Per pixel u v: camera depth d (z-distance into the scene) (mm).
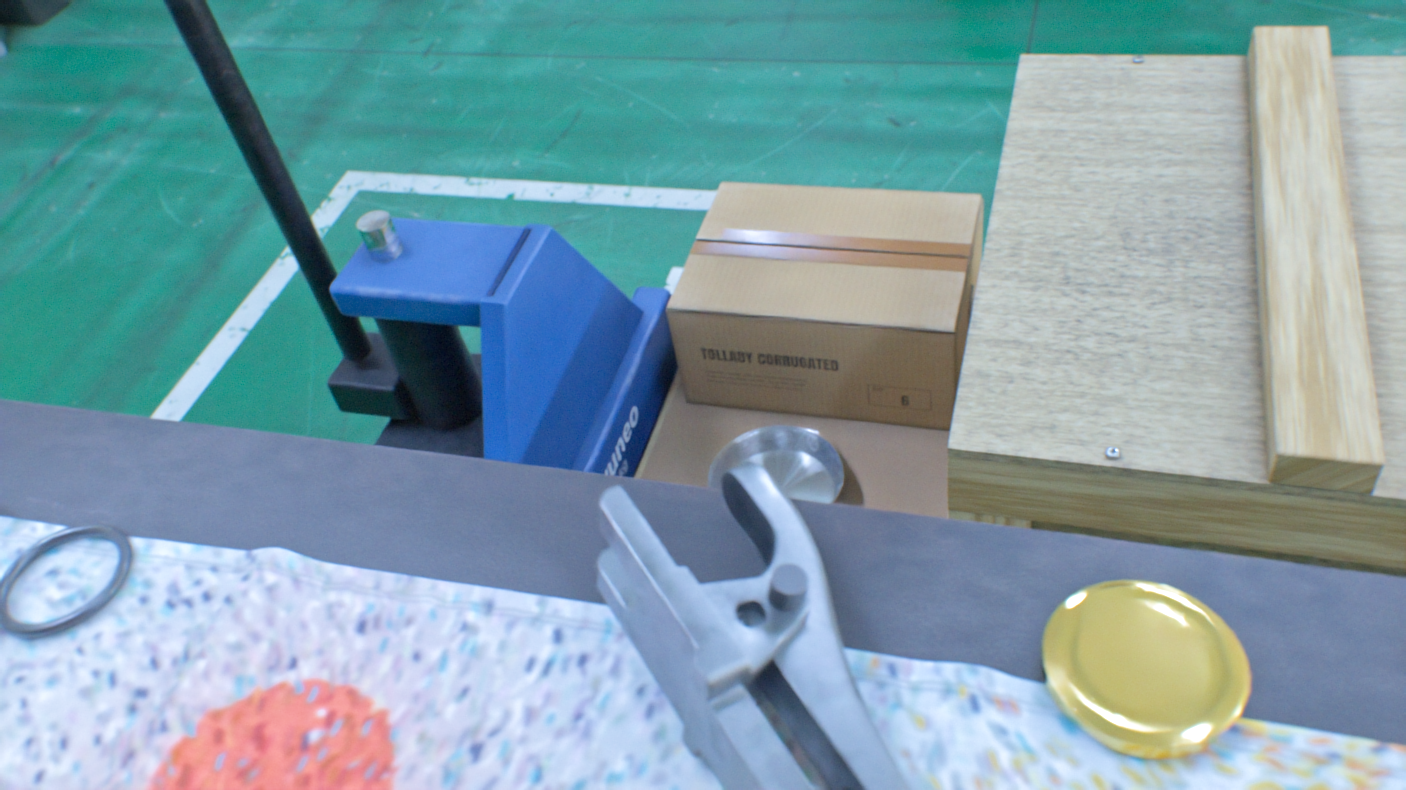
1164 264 923
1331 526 777
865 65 2190
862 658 452
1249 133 1023
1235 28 2100
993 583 469
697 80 2236
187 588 524
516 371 1147
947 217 1376
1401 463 762
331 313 1268
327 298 1253
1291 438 750
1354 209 937
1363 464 732
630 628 454
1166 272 916
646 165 2061
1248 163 995
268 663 490
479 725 455
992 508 856
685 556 499
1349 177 964
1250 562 460
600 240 1927
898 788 387
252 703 477
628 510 436
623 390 1386
